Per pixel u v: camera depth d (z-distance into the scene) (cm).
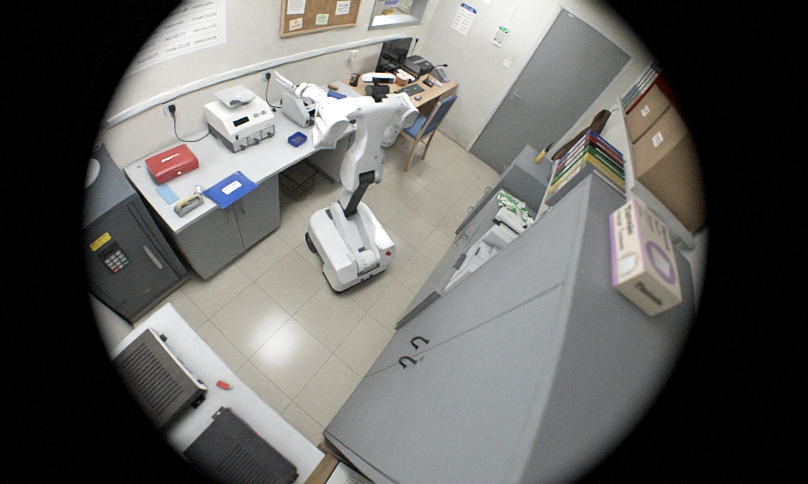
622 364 37.1
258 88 185.1
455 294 118.5
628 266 45.1
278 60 179.9
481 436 35.8
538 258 65.0
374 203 279.2
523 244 83.2
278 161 172.7
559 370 33.4
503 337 52.7
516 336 48.5
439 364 73.6
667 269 43.5
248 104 163.2
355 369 187.9
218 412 79.6
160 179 134.5
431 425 51.1
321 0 171.9
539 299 50.6
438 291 151.2
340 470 115.7
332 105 120.7
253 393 86.8
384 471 51.7
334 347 191.8
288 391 167.2
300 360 180.1
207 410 79.1
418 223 282.7
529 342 43.3
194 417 76.4
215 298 183.7
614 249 51.5
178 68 128.5
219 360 88.8
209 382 83.9
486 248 154.9
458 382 55.5
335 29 204.4
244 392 86.0
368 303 218.1
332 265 188.2
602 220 58.0
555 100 288.6
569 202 71.3
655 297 42.5
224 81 158.9
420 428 54.1
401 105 137.2
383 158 159.2
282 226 232.3
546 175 218.8
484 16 276.2
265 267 208.1
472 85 330.9
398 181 308.8
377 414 88.5
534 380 35.3
